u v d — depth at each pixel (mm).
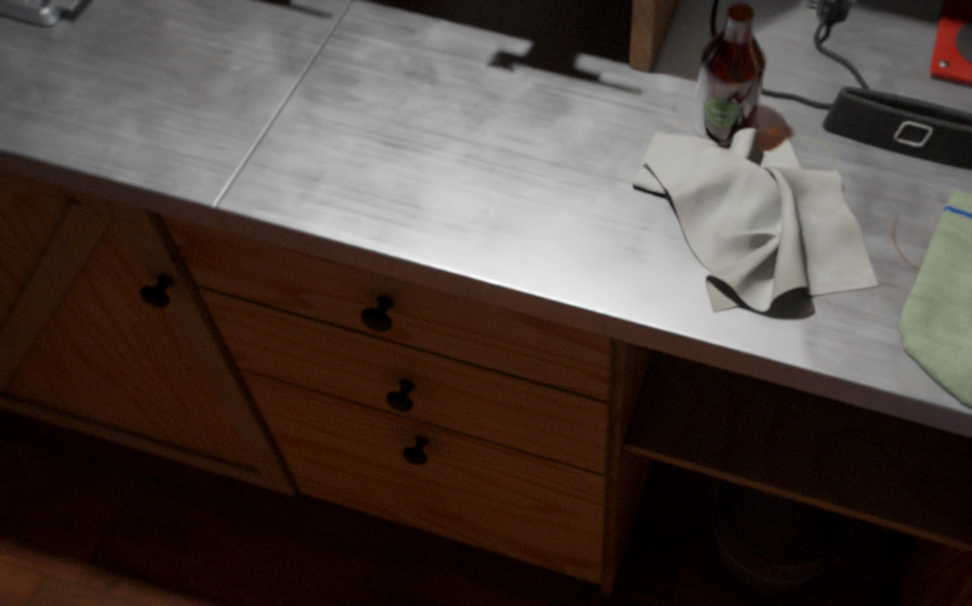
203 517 1839
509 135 1155
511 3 1271
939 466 1370
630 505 1697
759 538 1845
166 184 1102
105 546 1806
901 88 1213
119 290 1356
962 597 1387
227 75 1190
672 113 1181
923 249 1087
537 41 1237
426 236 1076
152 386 1580
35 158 1116
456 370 1261
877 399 1009
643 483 1833
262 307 1279
